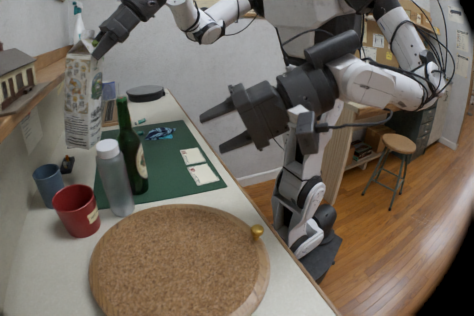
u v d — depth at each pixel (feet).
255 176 6.519
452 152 6.859
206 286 0.995
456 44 6.072
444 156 6.707
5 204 1.204
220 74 5.249
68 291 0.976
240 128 5.878
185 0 1.952
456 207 4.126
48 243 1.280
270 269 1.078
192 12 2.150
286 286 1.059
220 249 1.216
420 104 1.245
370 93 1.097
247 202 1.744
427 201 4.789
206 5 4.604
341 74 1.120
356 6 1.566
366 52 6.243
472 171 5.309
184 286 0.995
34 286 0.939
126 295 0.922
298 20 2.014
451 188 4.926
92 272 1.024
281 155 6.598
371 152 6.709
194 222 1.417
